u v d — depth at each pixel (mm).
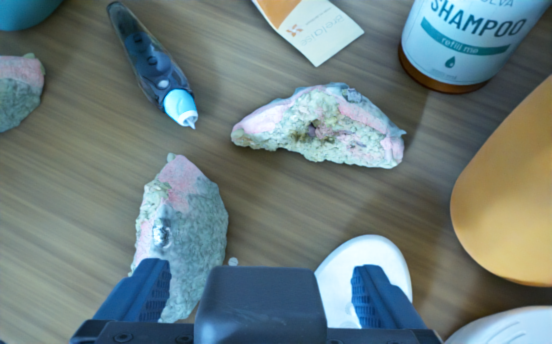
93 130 311
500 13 253
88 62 334
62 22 348
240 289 108
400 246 282
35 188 293
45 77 328
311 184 298
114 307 150
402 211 291
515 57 342
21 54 335
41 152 303
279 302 102
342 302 243
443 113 321
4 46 338
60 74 329
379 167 303
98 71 331
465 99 326
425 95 327
